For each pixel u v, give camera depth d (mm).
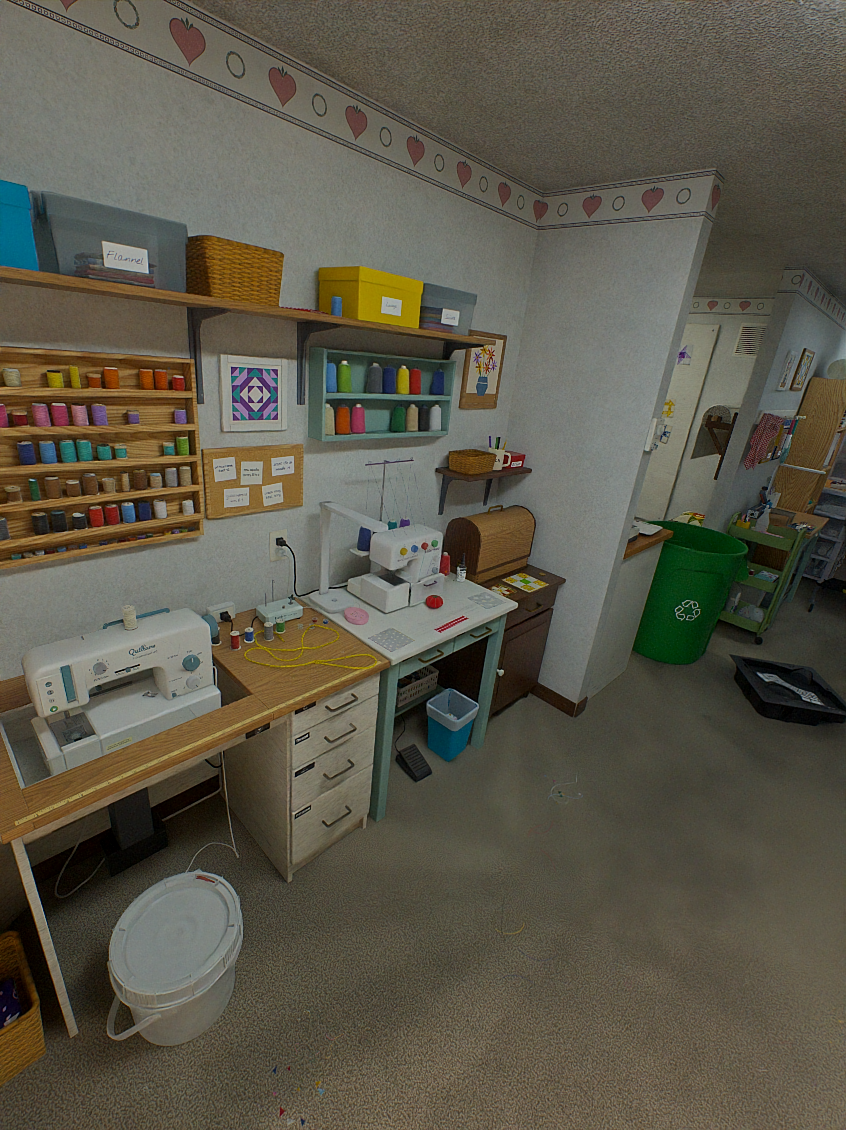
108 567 1464
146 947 1275
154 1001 1172
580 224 2126
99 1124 1149
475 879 1785
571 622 2563
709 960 1609
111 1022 1260
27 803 1026
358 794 1793
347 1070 1279
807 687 3004
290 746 1482
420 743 2382
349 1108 1215
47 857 1575
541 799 2145
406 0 1092
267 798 1673
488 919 1662
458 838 1931
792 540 3353
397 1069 1290
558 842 1958
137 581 1535
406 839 1905
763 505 4052
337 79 1451
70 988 1378
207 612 1711
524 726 2567
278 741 1517
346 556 2105
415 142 1695
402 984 1466
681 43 1136
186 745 1212
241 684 1455
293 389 1686
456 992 1461
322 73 1424
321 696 1456
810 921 1761
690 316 4480
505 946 1589
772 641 3705
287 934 1560
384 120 1595
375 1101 1231
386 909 1659
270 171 1415
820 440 4112
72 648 1178
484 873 1810
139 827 1664
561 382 2333
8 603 1320
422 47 1255
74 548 1358
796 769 2468
